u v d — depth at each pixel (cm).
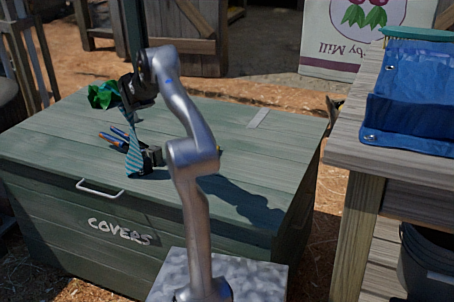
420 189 78.5
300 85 314.5
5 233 183.7
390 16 147.3
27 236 158.2
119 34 352.9
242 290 96.8
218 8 300.3
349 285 98.5
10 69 244.1
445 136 78.2
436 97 88.9
